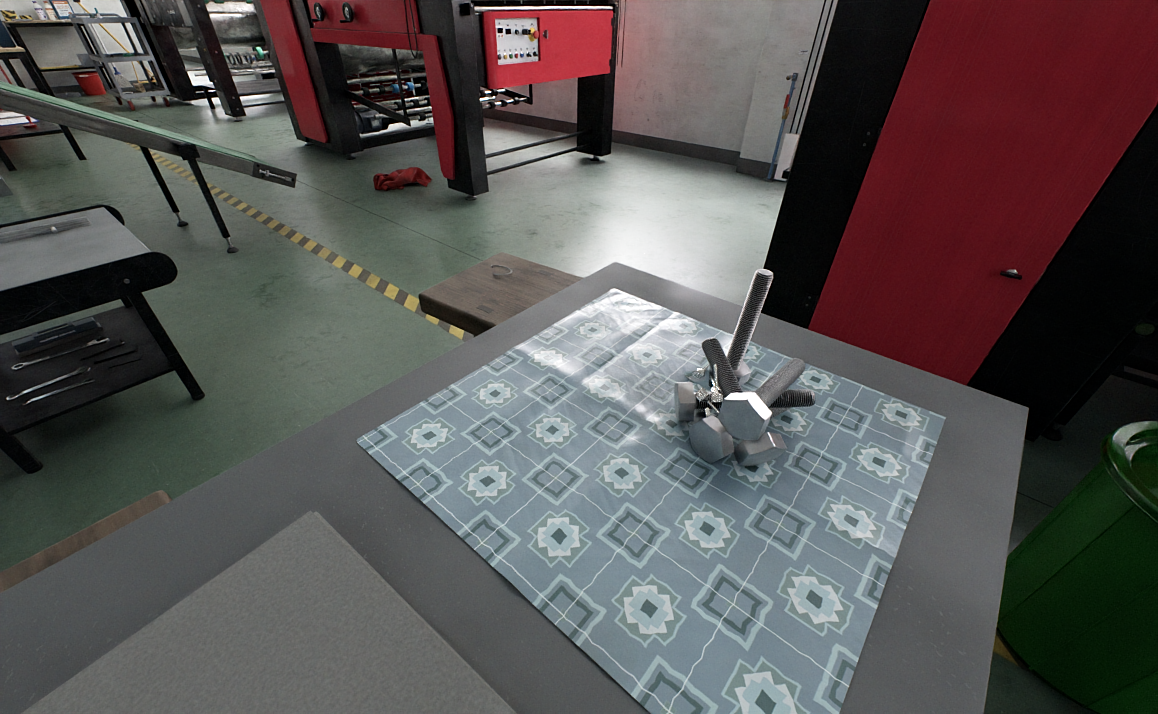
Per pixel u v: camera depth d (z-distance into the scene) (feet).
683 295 2.293
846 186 4.113
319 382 4.966
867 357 1.892
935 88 3.408
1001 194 3.434
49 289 3.612
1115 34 2.794
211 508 1.320
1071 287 3.468
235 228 8.368
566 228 8.394
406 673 0.938
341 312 6.094
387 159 12.106
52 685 0.977
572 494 1.351
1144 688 2.382
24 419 3.898
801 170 4.288
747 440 1.357
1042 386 3.850
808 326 4.847
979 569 1.182
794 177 4.353
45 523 3.613
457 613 1.094
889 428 1.571
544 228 8.392
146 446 4.244
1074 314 3.524
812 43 9.162
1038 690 2.743
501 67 8.421
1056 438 4.303
